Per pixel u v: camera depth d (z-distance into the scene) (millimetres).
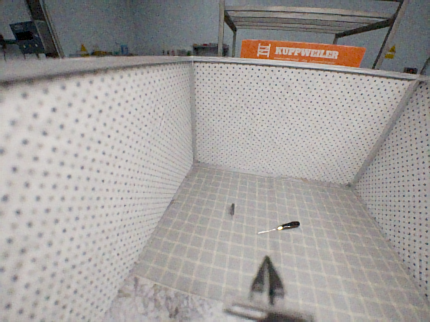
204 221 760
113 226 457
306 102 810
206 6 3410
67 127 295
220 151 1086
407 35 2862
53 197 286
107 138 395
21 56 2079
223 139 1033
